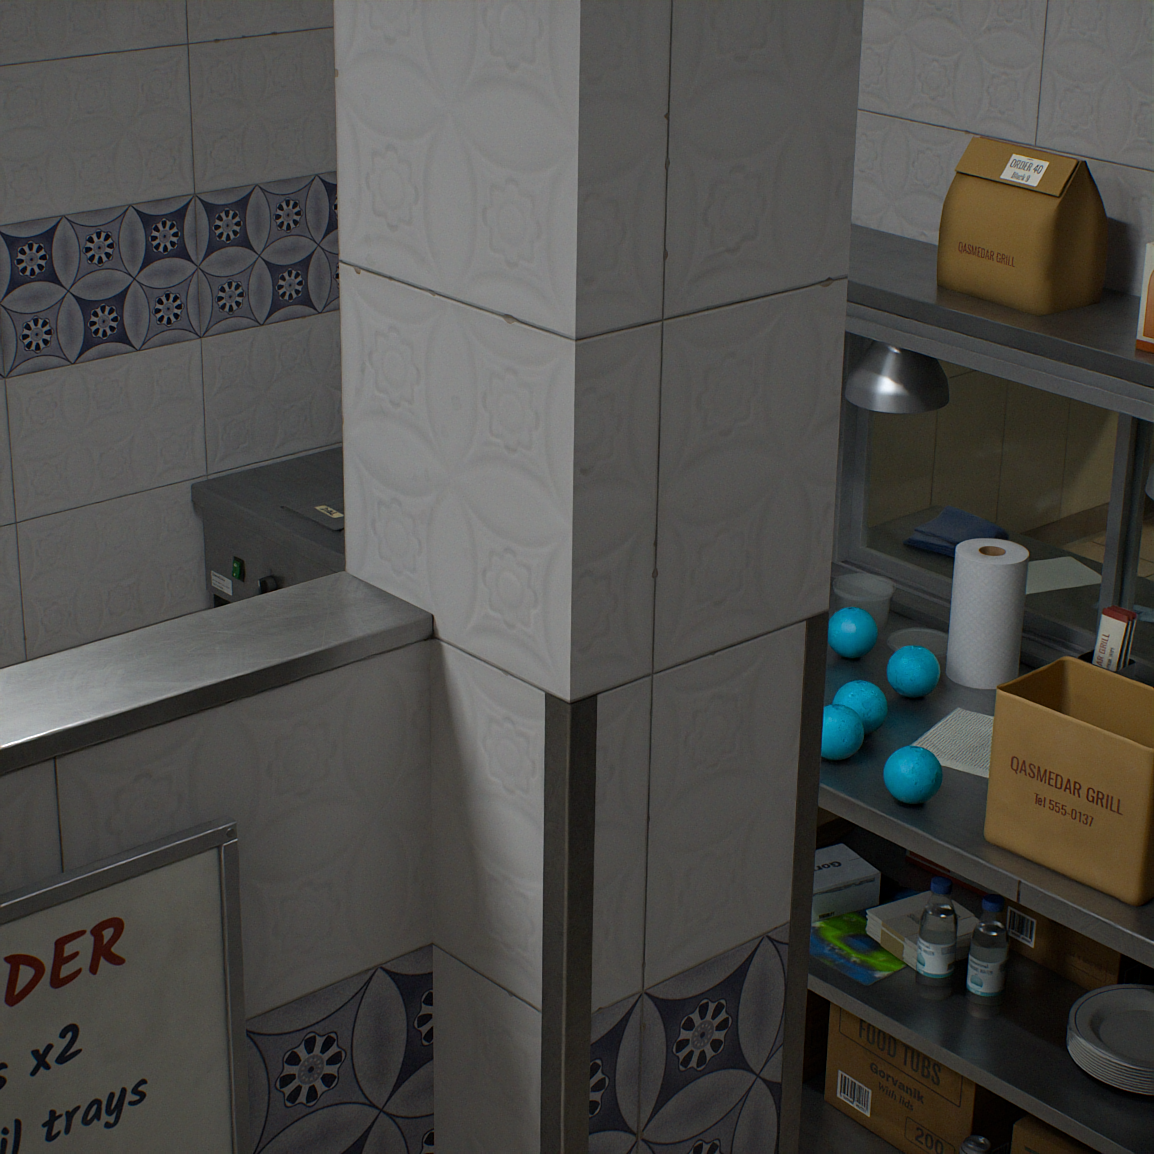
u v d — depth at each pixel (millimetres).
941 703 4090
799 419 2013
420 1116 2219
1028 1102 3685
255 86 4895
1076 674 3656
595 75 1752
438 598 2030
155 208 4822
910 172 4188
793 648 2095
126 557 5020
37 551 4871
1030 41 3930
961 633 4133
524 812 2009
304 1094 2111
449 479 1978
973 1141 3943
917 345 3836
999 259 3787
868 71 4206
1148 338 3575
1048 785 3517
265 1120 2089
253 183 4960
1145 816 3401
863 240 4191
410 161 1917
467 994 2140
